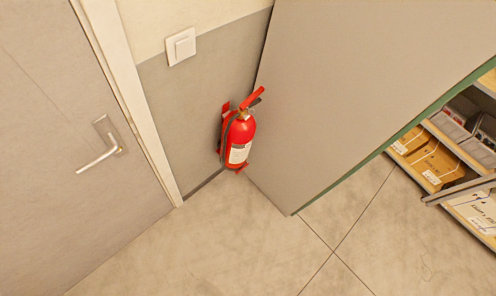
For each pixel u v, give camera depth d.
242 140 0.983
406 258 1.564
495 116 1.480
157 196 1.181
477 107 1.462
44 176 0.542
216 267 1.402
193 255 1.418
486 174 1.331
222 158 1.138
